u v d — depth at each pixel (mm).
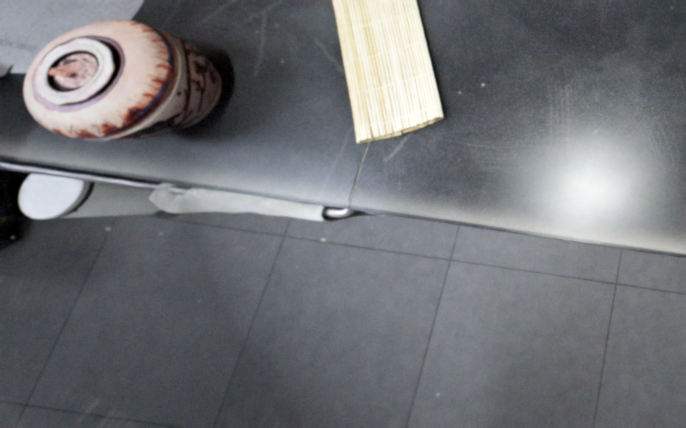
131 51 436
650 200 509
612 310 1305
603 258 1345
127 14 546
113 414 1183
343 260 1313
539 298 1306
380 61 535
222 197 567
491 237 1348
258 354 1236
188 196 567
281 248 1316
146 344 1232
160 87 443
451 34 557
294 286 1288
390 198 498
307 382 1222
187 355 1229
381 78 530
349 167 506
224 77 529
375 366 1240
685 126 535
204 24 547
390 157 511
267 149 508
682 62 559
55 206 1068
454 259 1327
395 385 1229
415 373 1239
